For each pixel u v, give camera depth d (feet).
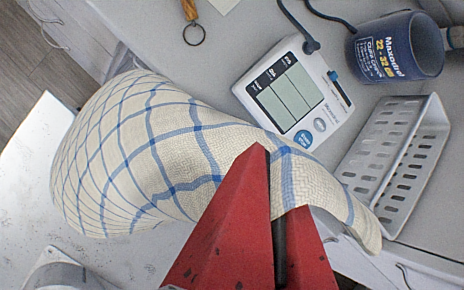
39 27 3.505
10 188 1.143
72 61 3.731
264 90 1.367
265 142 0.242
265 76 1.354
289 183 0.201
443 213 1.326
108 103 0.516
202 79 1.393
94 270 1.304
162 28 1.309
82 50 2.499
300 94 1.403
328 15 1.660
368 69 1.596
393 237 1.408
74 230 1.267
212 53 1.405
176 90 0.436
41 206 1.205
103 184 0.447
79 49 2.568
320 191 0.205
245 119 1.483
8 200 1.139
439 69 1.430
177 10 1.330
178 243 1.466
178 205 0.301
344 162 1.683
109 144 0.425
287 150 0.220
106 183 0.437
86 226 0.686
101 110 0.527
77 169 0.543
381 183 1.380
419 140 1.722
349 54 1.671
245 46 1.467
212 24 1.398
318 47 1.311
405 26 1.317
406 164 1.683
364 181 1.473
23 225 1.168
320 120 1.442
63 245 1.245
